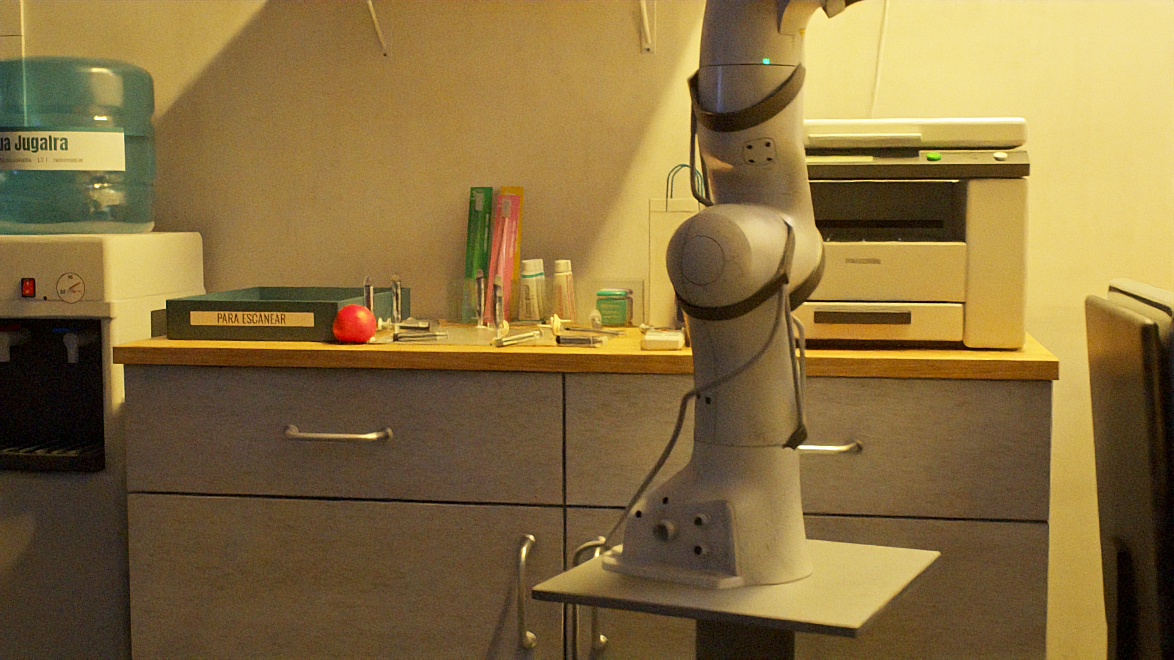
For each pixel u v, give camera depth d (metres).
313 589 2.057
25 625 2.296
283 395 2.042
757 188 1.638
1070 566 2.363
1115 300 1.762
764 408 1.600
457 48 2.462
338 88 2.501
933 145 1.968
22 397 2.392
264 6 2.511
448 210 2.486
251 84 2.526
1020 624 1.900
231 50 2.527
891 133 1.973
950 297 1.948
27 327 2.381
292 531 2.055
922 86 2.342
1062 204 2.321
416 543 2.027
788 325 1.581
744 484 1.605
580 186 2.446
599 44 2.422
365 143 2.501
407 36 2.474
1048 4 2.301
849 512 1.925
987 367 1.862
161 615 2.098
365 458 2.029
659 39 2.405
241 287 2.558
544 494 1.991
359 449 2.030
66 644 2.287
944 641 1.918
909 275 1.954
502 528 2.005
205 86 2.540
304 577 2.058
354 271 2.522
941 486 1.903
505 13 2.444
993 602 1.904
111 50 2.563
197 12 2.532
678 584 1.603
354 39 2.490
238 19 2.521
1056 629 2.375
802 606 1.515
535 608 2.006
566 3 2.426
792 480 1.627
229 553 2.074
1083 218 2.317
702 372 1.620
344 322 2.044
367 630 2.049
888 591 1.572
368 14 2.482
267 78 2.521
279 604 2.067
